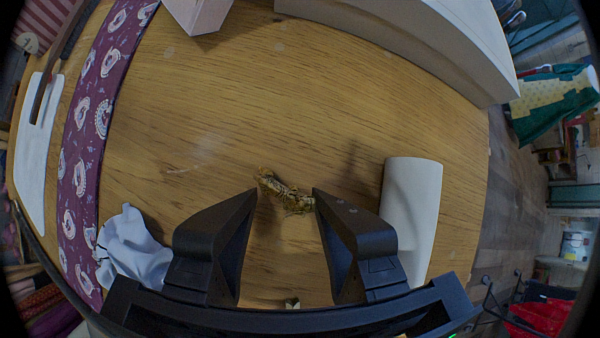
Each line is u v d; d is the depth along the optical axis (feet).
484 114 0.699
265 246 0.514
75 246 0.366
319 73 0.569
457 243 0.617
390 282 0.201
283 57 0.557
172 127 0.495
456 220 0.620
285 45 0.560
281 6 0.531
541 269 4.616
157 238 0.464
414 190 0.418
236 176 0.515
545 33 1.785
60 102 0.387
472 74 0.512
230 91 0.527
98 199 0.428
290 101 0.550
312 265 0.528
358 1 0.442
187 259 0.209
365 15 0.495
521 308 2.048
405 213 0.420
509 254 4.171
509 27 0.888
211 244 0.214
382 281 0.203
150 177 0.474
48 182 0.352
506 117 4.397
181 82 0.506
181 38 0.511
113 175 0.448
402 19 0.448
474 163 0.658
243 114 0.529
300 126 0.550
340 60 0.583
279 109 0.544
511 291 4.268
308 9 0.528
